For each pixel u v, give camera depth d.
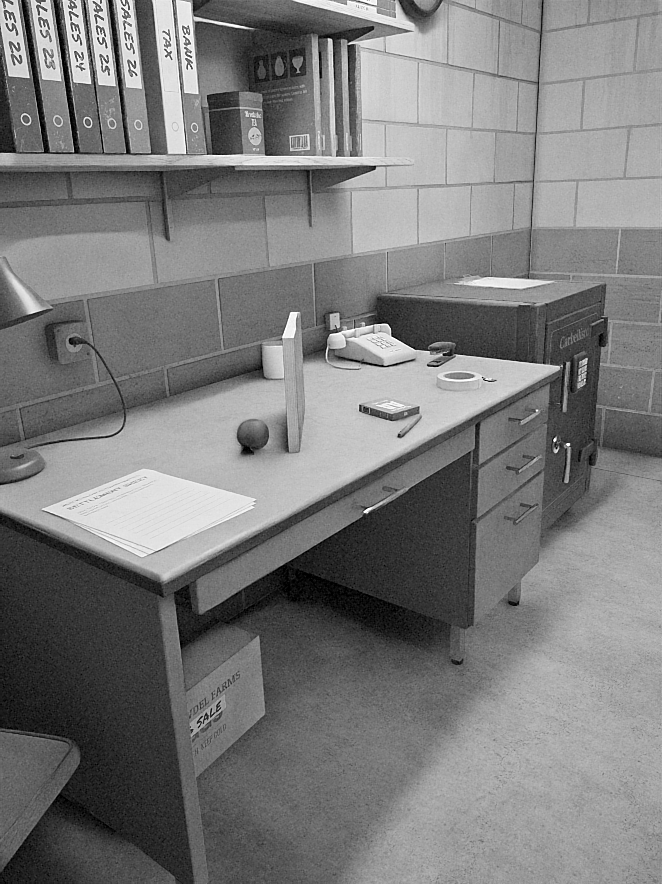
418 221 2.681
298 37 1.757
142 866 1.427
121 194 1.682
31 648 1.349
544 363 2.256
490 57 2.884
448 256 2.896
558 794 1.556
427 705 1.837
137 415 1.711
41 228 1.544
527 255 3.476
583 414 2.621
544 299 2.260
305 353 2.302
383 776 1.622
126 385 1.785
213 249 1.929
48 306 1.258
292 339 1.356
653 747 1.674
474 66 2.801
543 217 3.406
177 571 1.003
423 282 2.781
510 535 1.989
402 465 1.469
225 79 1.862
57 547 1.131
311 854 1.439
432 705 1.837
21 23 1.163
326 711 1.830
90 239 1.639
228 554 1.074
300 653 2.063
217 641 1.733
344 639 2.119
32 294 1.246
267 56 1.827
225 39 1.841
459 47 2.694
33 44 1.185
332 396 1.804
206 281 1.930
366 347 2.104
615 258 3.262
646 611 2.197
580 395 2.560
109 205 1.662
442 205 2.792
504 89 3.019
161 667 1.084
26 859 1.452
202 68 1.800
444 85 2.661
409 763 1.655
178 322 1.879
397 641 2.100
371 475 1.344
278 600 2.334
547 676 1.927
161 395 1.877
